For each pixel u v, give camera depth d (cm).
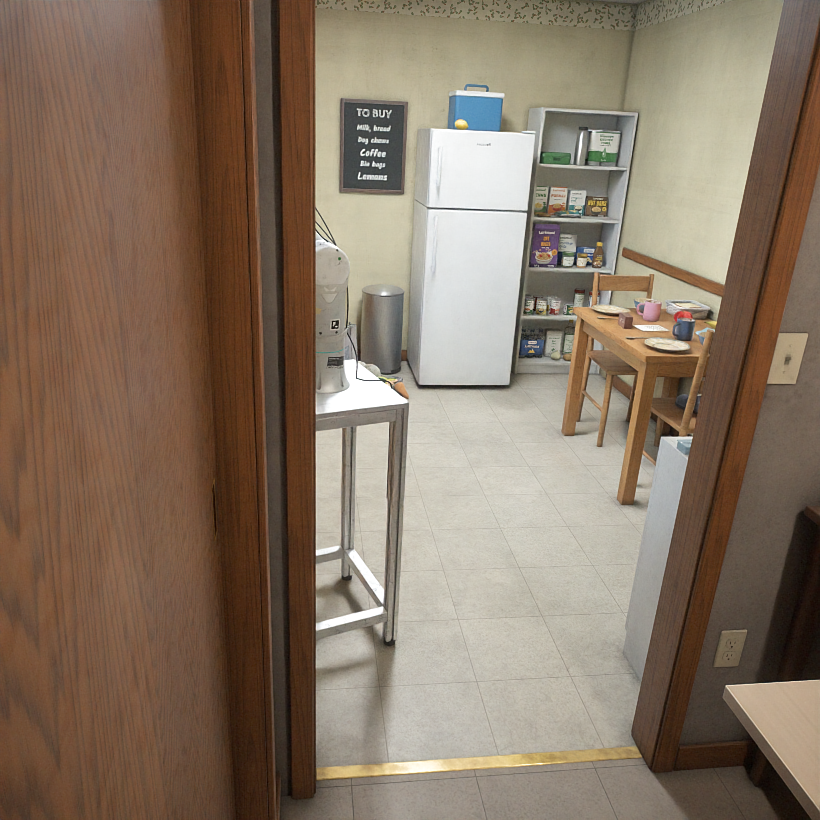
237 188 101.3
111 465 39.8
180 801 84.5
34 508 28.7
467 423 422.7
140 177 65.5
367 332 492.0
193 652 93.9
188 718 90.0
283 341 136.5
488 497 336.8
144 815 47.3
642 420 320.3
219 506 119.3
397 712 209.0
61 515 31.8
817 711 113.2
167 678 77.1
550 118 481.3
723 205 367.6
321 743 197.1
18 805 27.1
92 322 36.4
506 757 195.2
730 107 361.3
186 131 89.7
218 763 118.4
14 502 26.8
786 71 137.1
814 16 129.5
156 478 71.9
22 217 27.6
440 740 200.0
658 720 188.6
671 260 421.0
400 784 185.9
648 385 314.3
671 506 205.5
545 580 275.3
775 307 146.4
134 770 44.7
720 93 370.1
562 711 212.3
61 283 31.9
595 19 464.2
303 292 133.3
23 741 27.6
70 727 32.9
